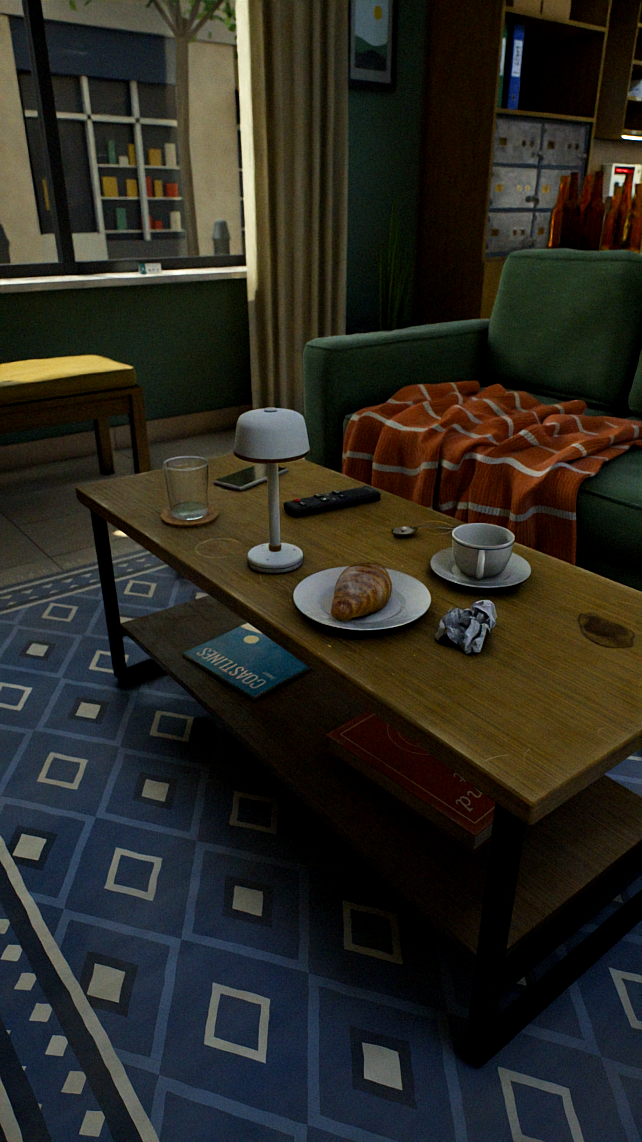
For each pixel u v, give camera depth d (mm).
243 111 2903
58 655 1742
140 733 1480
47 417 2414
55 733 1482
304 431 1048
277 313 3289
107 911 1104
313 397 2092
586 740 761
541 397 2138
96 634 1828
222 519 1310
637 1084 883
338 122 3176
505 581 1062
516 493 1564
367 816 1073
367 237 3680
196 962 1028
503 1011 940
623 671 874
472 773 736
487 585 1046
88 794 1325
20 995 987
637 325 1930
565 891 954
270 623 984
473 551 1047
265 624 994
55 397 2426
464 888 958
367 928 1076
